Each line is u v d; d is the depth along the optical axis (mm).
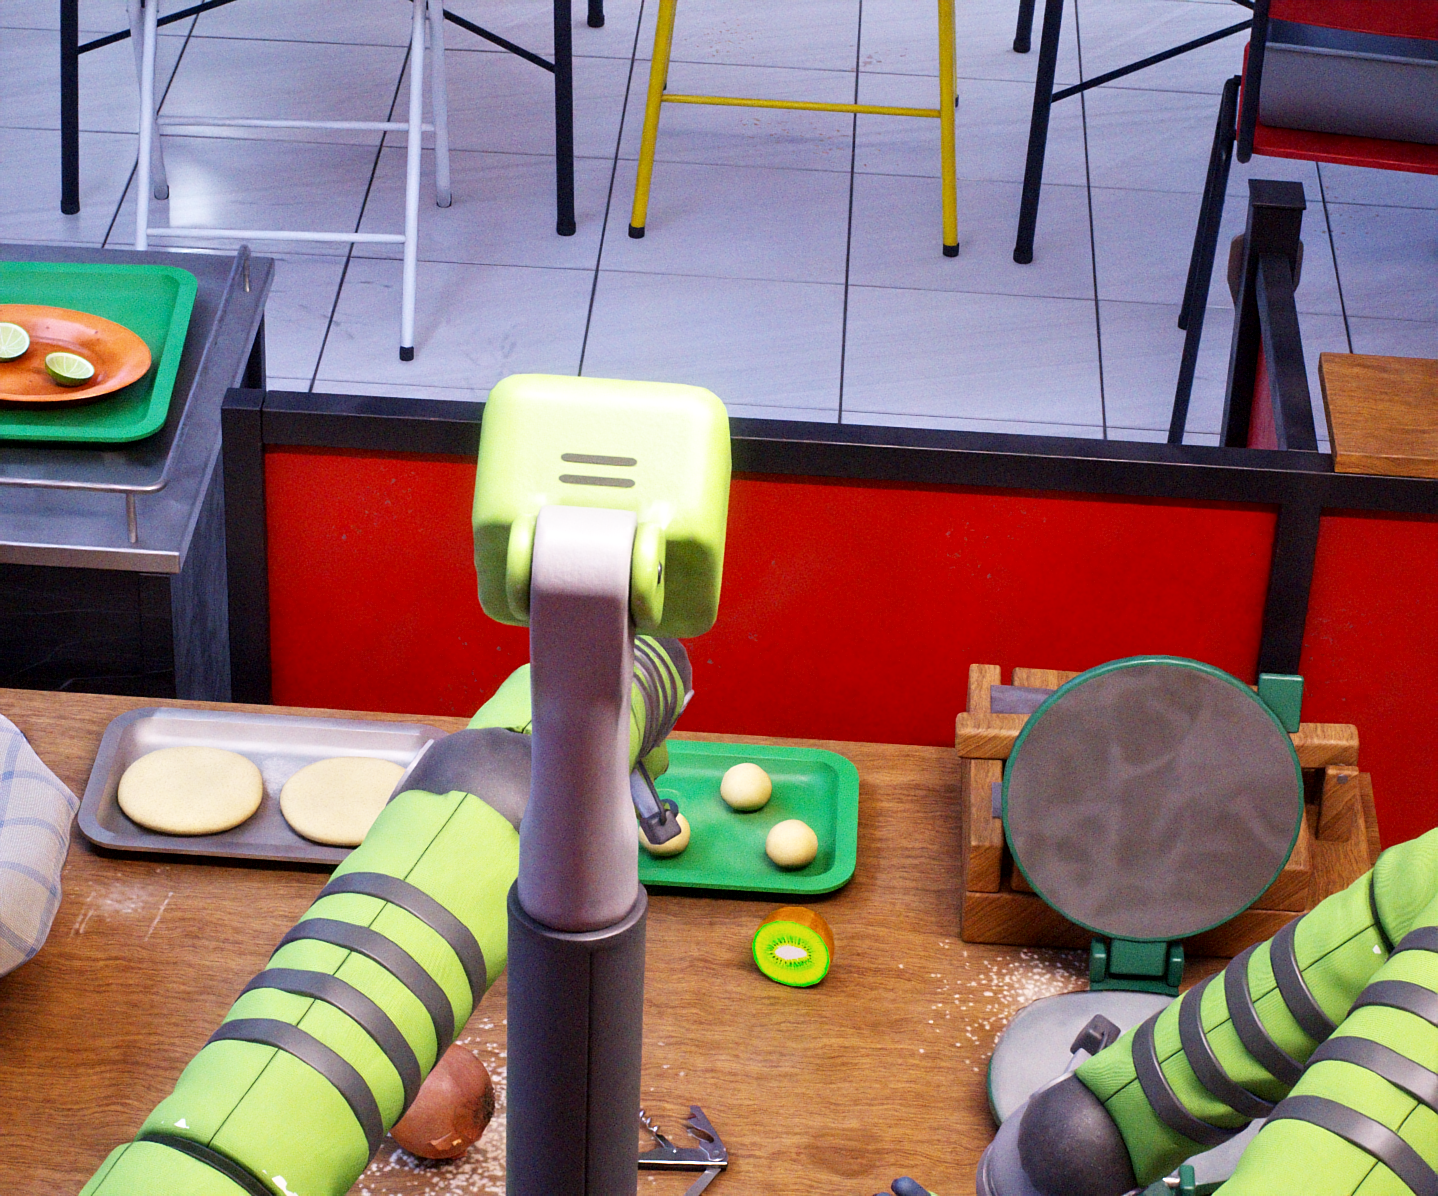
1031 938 2632
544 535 1327
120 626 2878
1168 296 5248
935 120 5684
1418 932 1793
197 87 5698
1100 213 5450
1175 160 5603
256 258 3227
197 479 2925
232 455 2804
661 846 2684
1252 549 2810
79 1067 2495
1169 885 2528
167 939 2611
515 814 1931
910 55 5874
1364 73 4606
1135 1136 2038
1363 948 1922
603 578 1324
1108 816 2515
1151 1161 2040
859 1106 2491
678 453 1371
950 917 2663
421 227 5342
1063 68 5855
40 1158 2418
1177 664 2480
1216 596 2834
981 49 5902
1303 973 1950
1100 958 2543
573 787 1370
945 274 5278
